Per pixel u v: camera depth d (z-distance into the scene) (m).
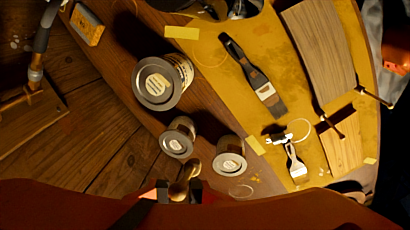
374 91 0.252
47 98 0.201
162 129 0.397
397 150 1.185
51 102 0.206
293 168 0.381
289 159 0.385
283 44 0.255
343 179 0.403
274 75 0.287
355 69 0.243
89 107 0.292
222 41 0.272
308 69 0.252
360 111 0.283
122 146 0.326
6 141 0.115
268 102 0.302
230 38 0.267
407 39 0.208
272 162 0.398
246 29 0.254
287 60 0.268
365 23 0.290
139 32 0.282
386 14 0.252
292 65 0.271
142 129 0.407
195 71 0.309
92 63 0.331
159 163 0.396
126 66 0.324
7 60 0.144
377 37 0.296
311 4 0.195
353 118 0.278
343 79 0.244
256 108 0.328
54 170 0.173
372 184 0.404
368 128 0.299
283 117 0.328
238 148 0.327
